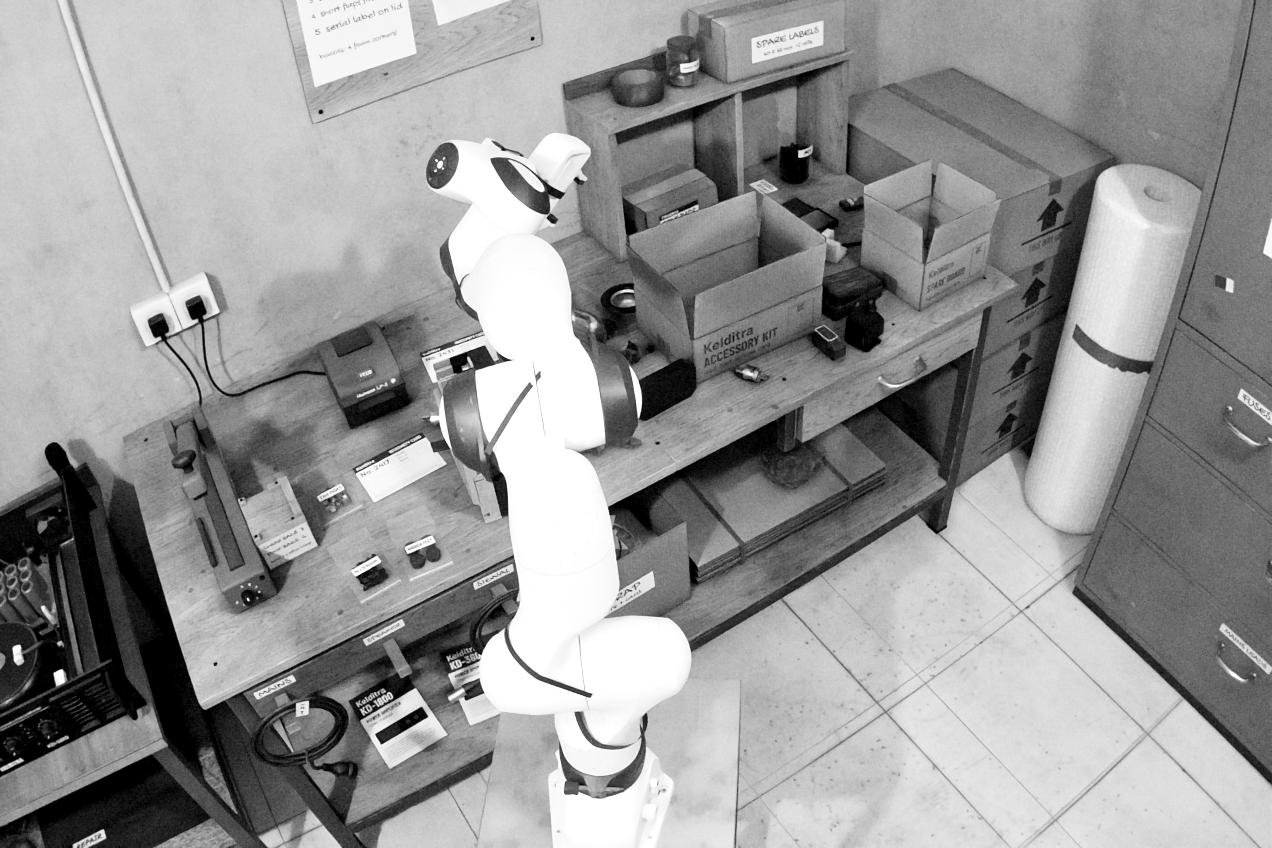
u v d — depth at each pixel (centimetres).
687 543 223.0
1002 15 241.6
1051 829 204.3
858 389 202.4
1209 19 183.9
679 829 135.8
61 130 155.1
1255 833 192.0
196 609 163.7
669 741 146.5
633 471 179.3
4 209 156.5
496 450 103.1
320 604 162.9
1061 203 225.7
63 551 184.6
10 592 165.4
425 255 218.9
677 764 143.5
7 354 172.9
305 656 157.0
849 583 262.2
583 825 129.7
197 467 151.3
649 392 184.2
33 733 145.8
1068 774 213.7
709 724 148.0
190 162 174.7
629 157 233.2
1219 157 154.8
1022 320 248.6
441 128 201.8
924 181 212.2
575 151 146.1
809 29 213.0
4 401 177.9
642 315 203.0
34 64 144.5
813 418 199.5
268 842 218.6
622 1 205.6
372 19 177.1
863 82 258.7
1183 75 198.8
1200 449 189.3
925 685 237.2
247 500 170.8
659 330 198.2
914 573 262.3
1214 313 171.9
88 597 160.7
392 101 191.7
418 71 189.6
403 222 210.6
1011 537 267.4
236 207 186.1
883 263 208.3
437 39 187.4
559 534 101.0
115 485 205.8
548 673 111.6
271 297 202.9
